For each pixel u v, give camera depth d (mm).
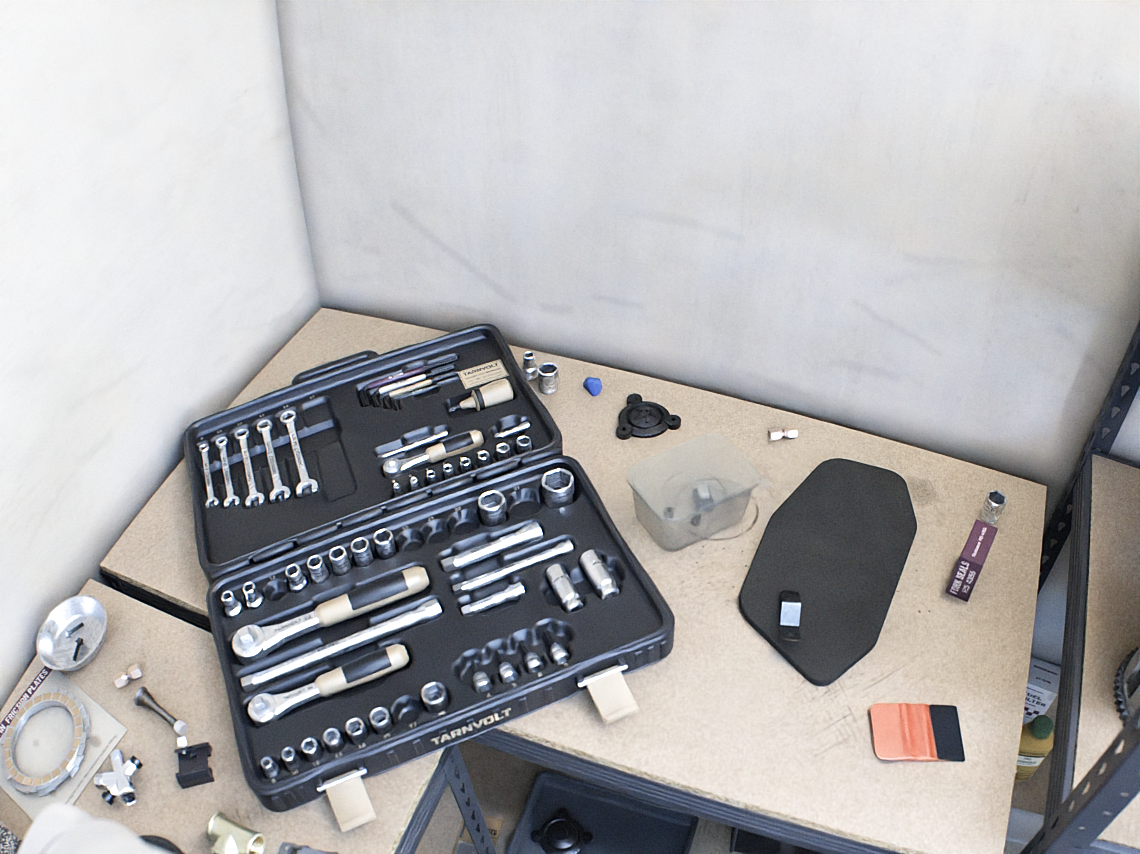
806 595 1103
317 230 1294
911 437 1326
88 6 665
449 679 955
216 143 1005
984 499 1258
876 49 910
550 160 1122
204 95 938
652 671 1030
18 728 846
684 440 1264
